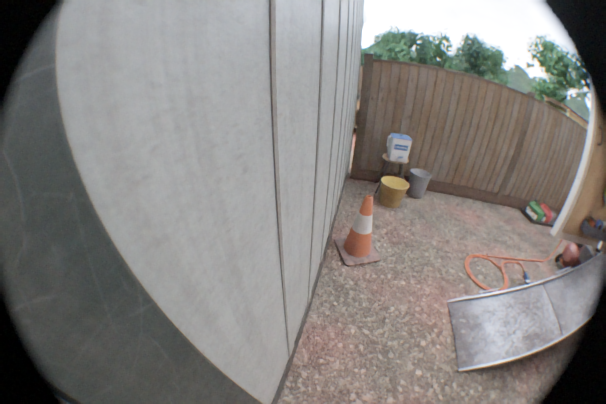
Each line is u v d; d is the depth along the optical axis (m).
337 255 1.468
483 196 2.176
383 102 2.090
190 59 0.118
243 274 0.258
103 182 0.082
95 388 0.056
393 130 2.206
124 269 0.092
